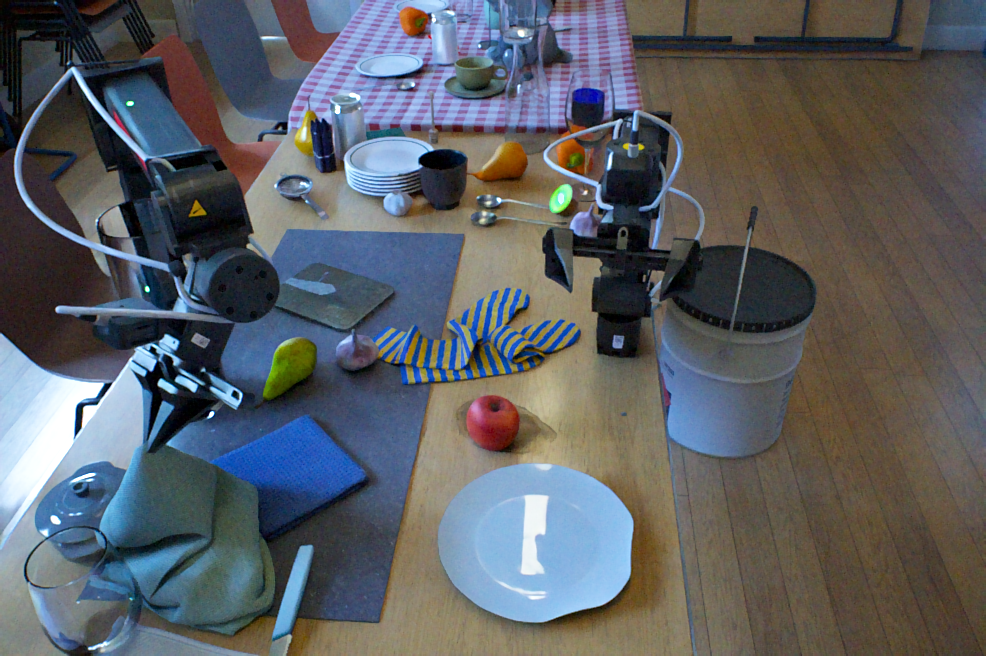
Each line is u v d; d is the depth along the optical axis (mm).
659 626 827
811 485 1937
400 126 1832
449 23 2113
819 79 4078
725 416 1934
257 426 1070
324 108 1935
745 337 1799
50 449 2078
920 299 2541
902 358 2311
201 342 773
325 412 1089
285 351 1107
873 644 1604
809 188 3146
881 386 2217
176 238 767
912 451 2020
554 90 2018
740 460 2006
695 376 1912
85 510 877
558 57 2168
